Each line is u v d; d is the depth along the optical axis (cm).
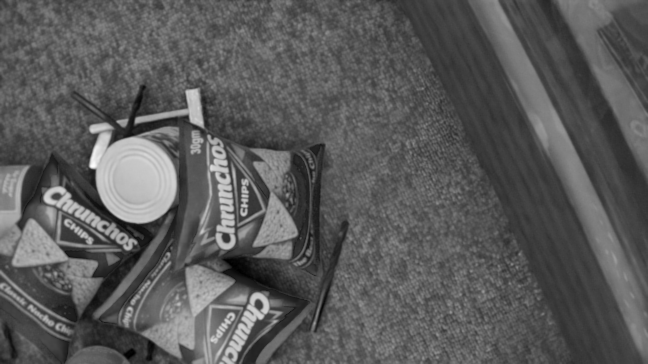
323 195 70.8
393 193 70.9
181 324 63.1
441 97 72.3
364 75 72.6
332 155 71.4
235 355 63.2
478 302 69.4
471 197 70.8
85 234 63.3
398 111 72.0
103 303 69.3
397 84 72.4
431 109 72.1
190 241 59.5
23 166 66.1
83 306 63.5
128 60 72.8
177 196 61.5
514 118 55.6
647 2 46.8
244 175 61.8
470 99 65.1
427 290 69.5
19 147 71.6
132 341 68.8
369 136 71.7
